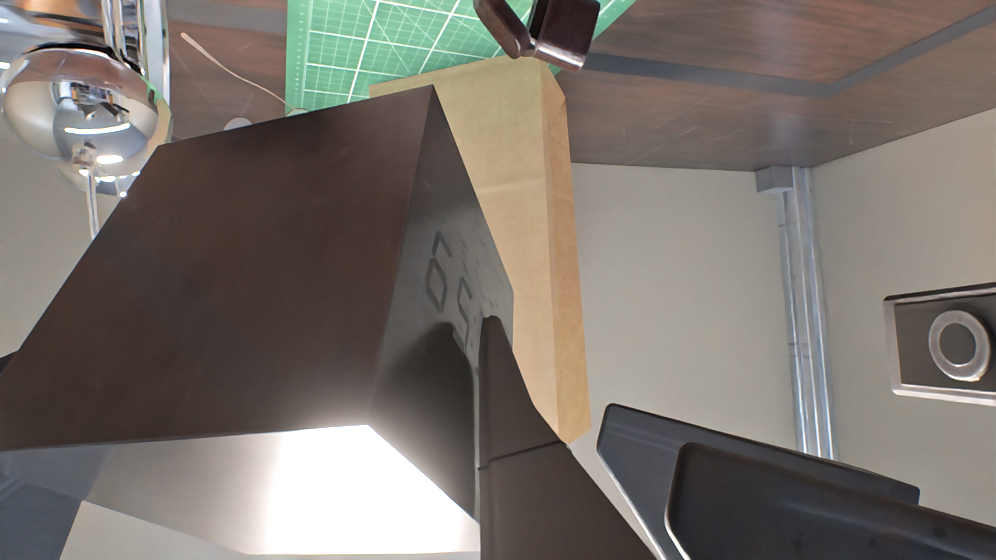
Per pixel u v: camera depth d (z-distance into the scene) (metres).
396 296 0.064
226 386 0.061
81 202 0.549
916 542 0.067
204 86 0.455
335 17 0.358
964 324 0.132
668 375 0.765
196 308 0.070
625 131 0.625
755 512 0.069
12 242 0.527
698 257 0.799
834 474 0.123
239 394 0.059
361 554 0.610
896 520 0.066
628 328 0.750
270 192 0.083
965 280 0.642
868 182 0.751
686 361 0.777
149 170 0.098
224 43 0.389
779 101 0.556
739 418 0.800
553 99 0.468
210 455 0.062
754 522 0.069
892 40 0.437
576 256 0.493
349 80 0.451
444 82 0.438
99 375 0.067
